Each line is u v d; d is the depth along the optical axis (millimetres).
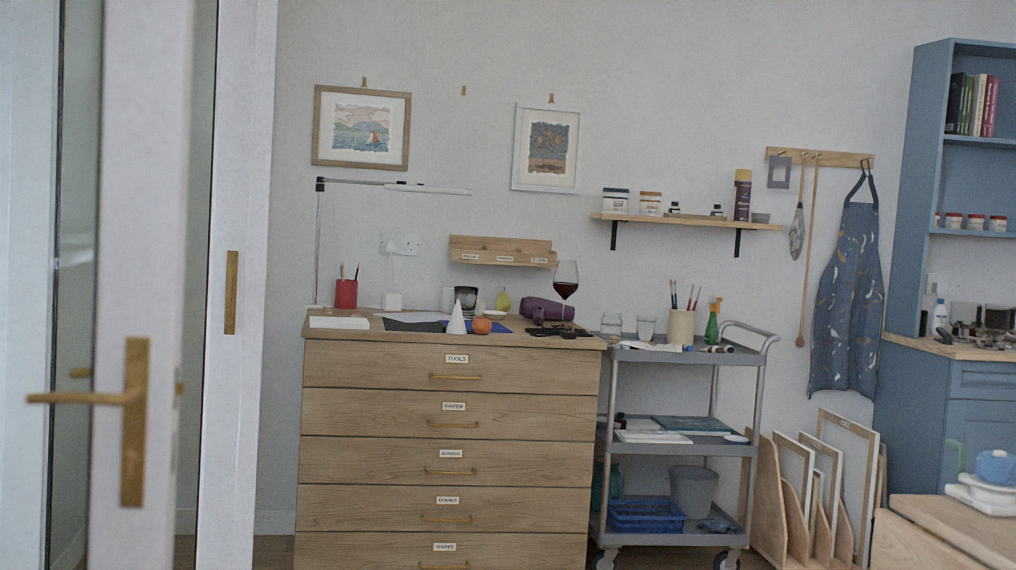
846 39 3594
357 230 3361
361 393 2816
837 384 3647
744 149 3570
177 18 1206
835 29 3583
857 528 3397
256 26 2330
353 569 2865
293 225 3323
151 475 1256
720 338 3572
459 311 2873
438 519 2852
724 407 3658
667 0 3465
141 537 1262
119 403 1180
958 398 3313
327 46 3283
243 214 2379
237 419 2426
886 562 1856
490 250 3436
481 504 2911
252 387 2414
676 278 3575
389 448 2847
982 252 3775
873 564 1899
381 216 3370
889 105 3649
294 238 3328
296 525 2823
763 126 3573
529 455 2921
